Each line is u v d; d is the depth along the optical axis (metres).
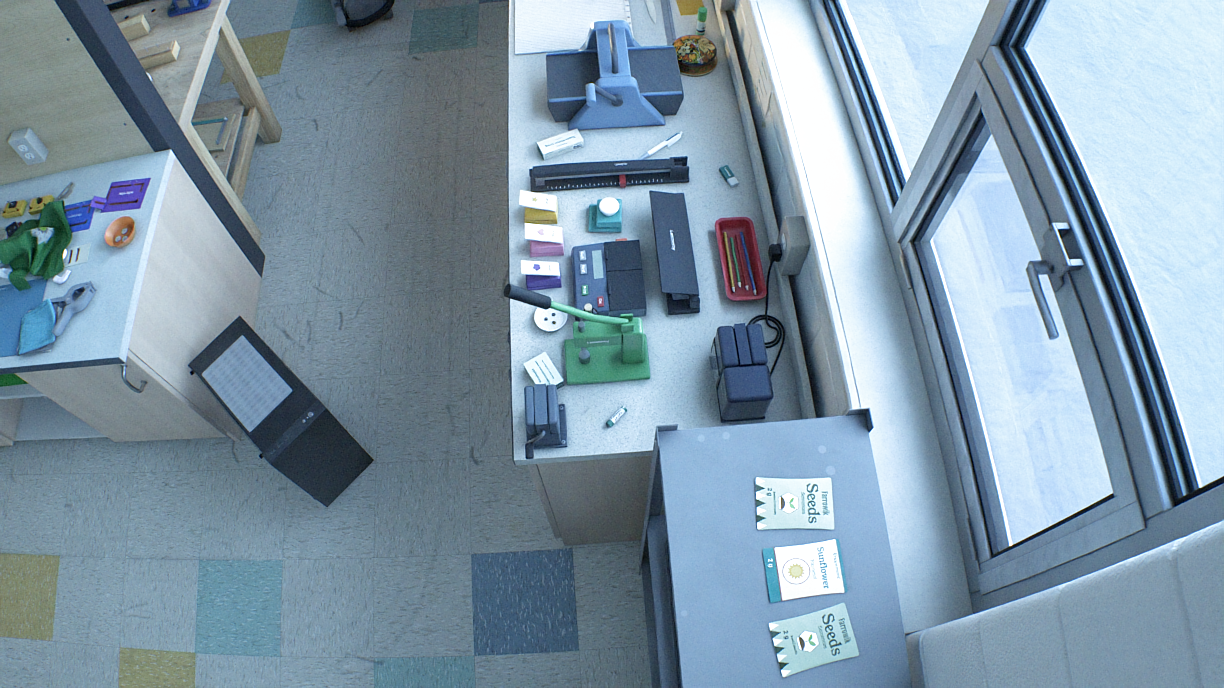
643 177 1.799
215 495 2.362
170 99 2.127
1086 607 0.635
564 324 1.647
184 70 2.182
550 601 2.223
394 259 2.740
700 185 1.801
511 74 1.970
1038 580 0.939
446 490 2.372
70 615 2.166
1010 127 0.942
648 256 1.717
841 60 1.597
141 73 1.841
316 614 2.201
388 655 2.151
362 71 3.168
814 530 1.131
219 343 2.070
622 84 1.745
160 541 2.290
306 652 2.150
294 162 2.955
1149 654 0.532
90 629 2.150
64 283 1.843
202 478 2.387
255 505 2.349
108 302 1.811
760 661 1.050
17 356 1.747
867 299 1.389
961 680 0.909
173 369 2.026
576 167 1.757
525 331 1.641
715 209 1.771
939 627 1.008
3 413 2.265
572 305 1.666
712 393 1.575
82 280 1.844
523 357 1.615
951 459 1.220
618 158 1.839
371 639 2.171
